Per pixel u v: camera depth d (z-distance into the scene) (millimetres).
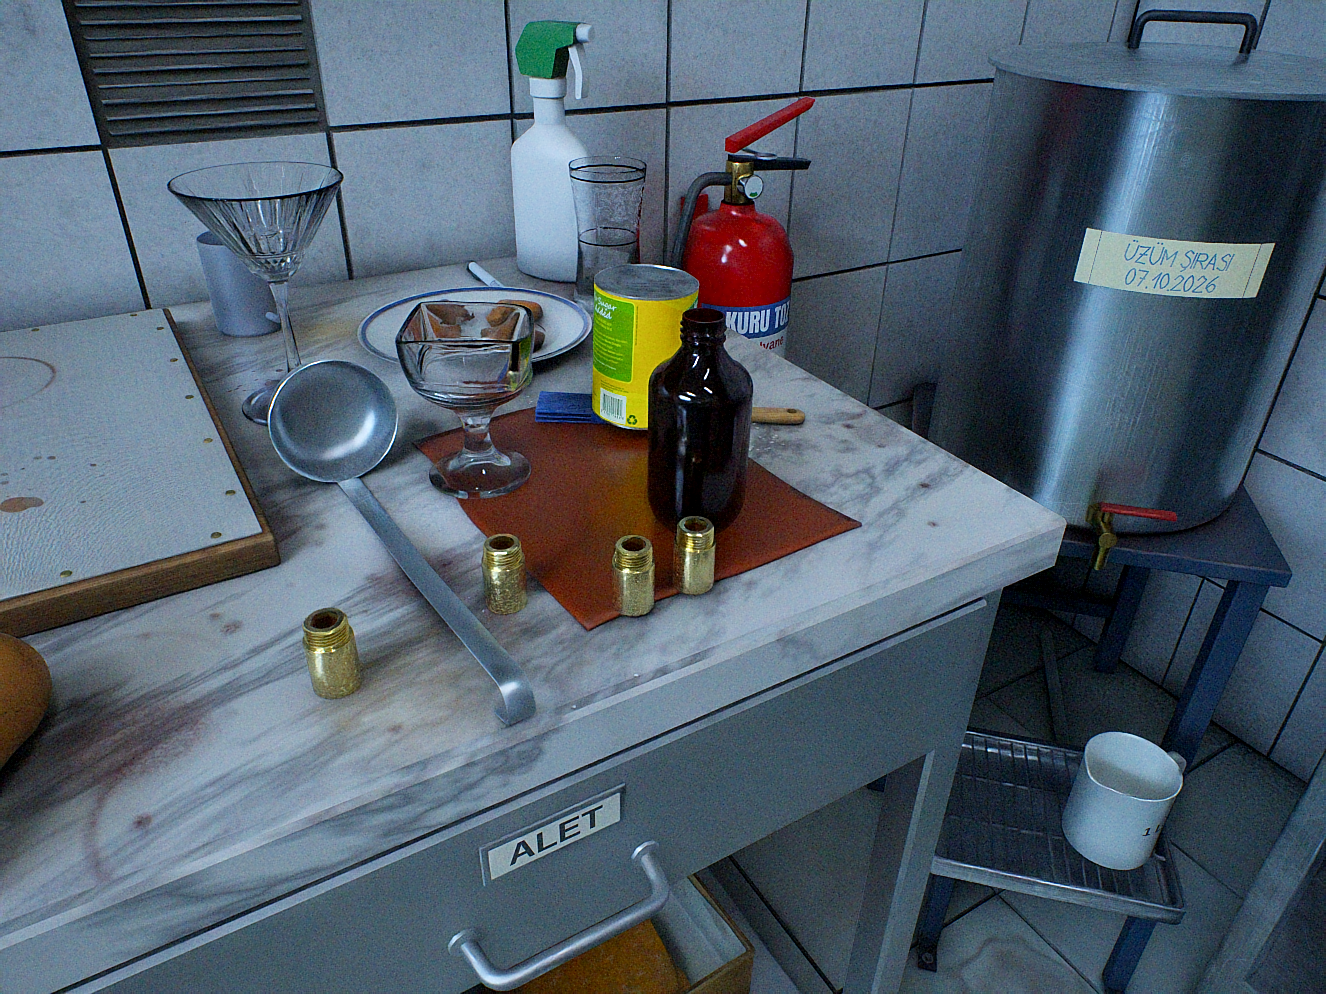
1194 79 944
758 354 854
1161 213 999
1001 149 1118
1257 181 967
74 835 392
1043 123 1046
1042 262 1093
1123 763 1200
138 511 563
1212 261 1011
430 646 499
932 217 1435
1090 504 1183
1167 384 1087
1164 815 1114
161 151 876
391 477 650
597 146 1099
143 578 517
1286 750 1556
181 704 459
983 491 651
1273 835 1452
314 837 406
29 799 407
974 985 1234
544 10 997
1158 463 1140
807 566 569
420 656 492
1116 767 1207
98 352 766
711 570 534
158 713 453
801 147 1251
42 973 366
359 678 470
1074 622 1878
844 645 552
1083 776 1145
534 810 476
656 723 494
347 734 444
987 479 666
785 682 547
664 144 1143
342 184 972
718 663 498
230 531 546
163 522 553
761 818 595
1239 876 1387
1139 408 1107
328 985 456
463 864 467
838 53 1213
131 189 878
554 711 460
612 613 521
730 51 1132
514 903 502
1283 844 952
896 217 1397
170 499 575
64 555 522
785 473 667
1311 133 947
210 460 617
